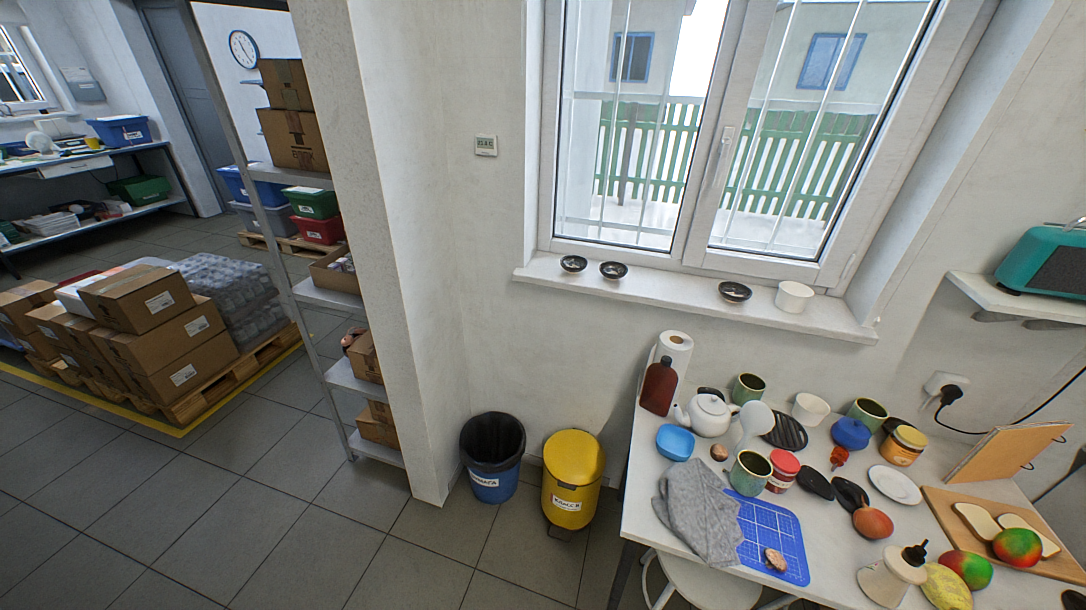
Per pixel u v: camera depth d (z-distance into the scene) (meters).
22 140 3.596
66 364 2.222
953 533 0.912
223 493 1.743
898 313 1.032
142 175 4.281
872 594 0.799
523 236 1.273
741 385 1.207
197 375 2.085
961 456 1.108
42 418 2.074
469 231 1.330
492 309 1.476
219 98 1.033
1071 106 0.748
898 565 0.752
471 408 1.830
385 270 1.080
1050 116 0.764
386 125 0.923
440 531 1.620
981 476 1.030
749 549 0.887
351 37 0.780
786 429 1.159
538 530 1.629
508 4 0.956
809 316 1.115
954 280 0.920
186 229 4.231
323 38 0.800
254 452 1.921
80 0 3.538
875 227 1.078
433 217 1.203
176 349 1.962
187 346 2.010
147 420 2.073
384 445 1.823
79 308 1.878
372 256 1.068
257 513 1.670
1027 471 1.139
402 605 1.402
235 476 1.812
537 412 1.695
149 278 1.846
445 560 1.528
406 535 1.604
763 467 0.990
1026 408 1.050
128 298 1.739
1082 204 0.813
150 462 1.866
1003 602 0.811
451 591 1.441
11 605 1.384
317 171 1.120
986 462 0.991
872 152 0.996
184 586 1.441
